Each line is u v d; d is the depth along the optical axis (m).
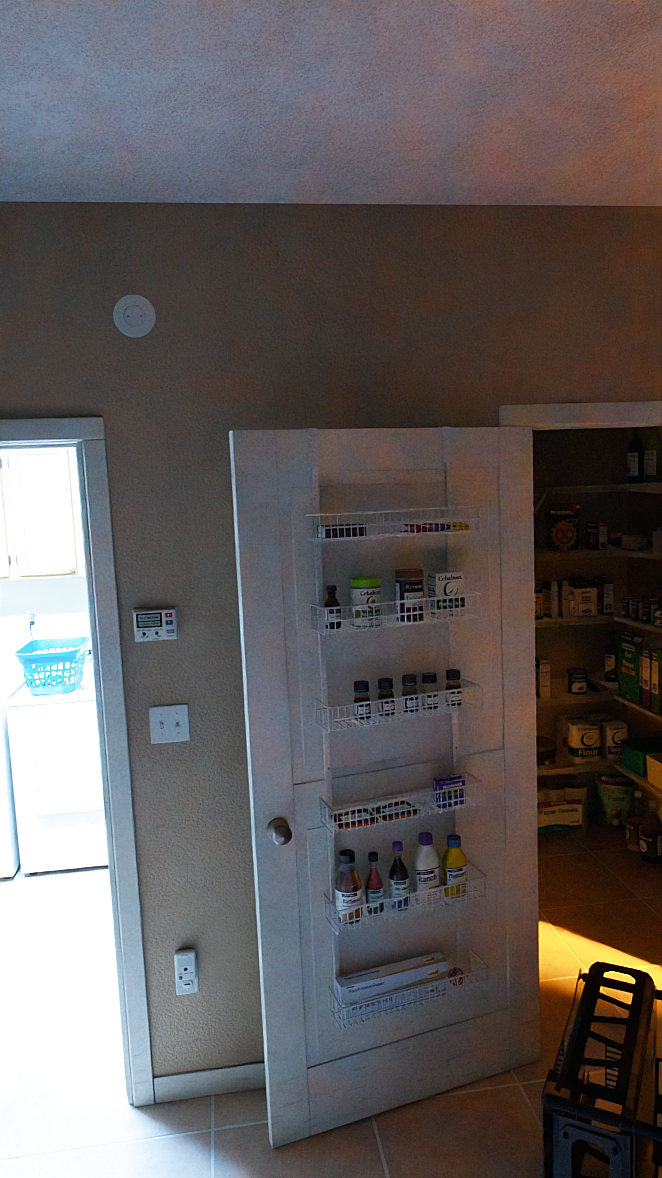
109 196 2.106
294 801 2.140
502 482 2.272
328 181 2.104
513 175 2.135
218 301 2.200
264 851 2.123
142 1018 2.378
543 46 1.661
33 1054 2.661
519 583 2.323
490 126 1.917
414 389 2.304
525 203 2.282
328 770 2.154
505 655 2.330
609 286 2.353
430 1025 2.368
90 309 2.155
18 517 4.164
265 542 2.044
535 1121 2.286
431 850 2.207
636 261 2.356
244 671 2.069
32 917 3.560
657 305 2.380
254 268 2.204
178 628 2.278
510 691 2.347
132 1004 2.369
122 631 2.261
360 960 2.260
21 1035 2.760
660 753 3.710
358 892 2.124
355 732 2.187
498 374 2.334
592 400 2.383
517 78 1.754
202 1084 2.431
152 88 1.708
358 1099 2.297
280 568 2.065
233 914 2.399
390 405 2.299
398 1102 2.346
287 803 2.133
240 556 2.025
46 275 2.130
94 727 3.875
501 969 2.439
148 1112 2.384
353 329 2.261
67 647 4.302
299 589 2.091
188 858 2.360
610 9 1.572
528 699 2.372
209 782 2.344
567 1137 1.650
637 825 3.867
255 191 2.128
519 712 2.366
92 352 2.168
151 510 2.236
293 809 2.141
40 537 4.199
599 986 2.027
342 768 2.188
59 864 3.952
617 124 1.943
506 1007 2.459
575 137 1.984
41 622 4.555
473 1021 2.412
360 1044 2.290
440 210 2.259
